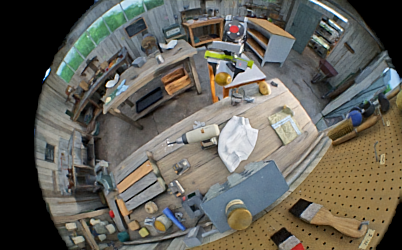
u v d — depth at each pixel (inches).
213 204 12.90
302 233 5.14
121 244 12.23
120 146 58.06
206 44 83.81
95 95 53.24
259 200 12.99
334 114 55.67
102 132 61.13
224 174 22.03
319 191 8.33
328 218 3.73
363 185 2.92
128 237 15.04
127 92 33.46
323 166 11.75
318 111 66.51
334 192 6.09
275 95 27.34
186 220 19.14
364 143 5.45
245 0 43.33
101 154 55.71
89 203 28.60
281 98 27.15
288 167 21.86
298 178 16.62
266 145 23.62
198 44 73.35
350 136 8.89
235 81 29.52
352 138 8.91
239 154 22.78
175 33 55.62
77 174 26.91
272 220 9.86
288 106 25.52
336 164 9.16
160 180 19.77
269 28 44.96
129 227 16.83
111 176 20.23
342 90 45.58
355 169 5.14
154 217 18.86
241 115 25.45
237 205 11.69
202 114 25.48
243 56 33.48
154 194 17.97
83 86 29.55
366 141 5.15
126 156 56.34
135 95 69.60
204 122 24.94
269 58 66.58
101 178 16.16
